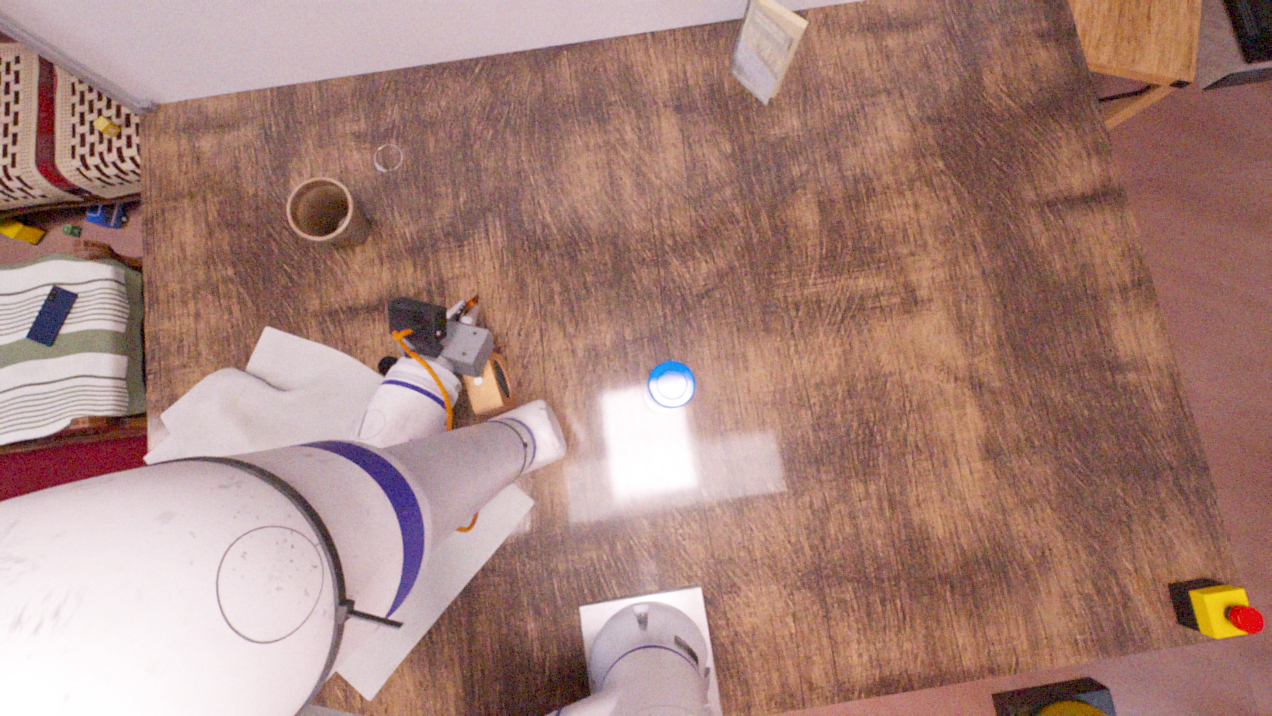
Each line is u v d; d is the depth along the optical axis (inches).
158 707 4.76
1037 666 30.99
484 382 29.56
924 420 33.01
